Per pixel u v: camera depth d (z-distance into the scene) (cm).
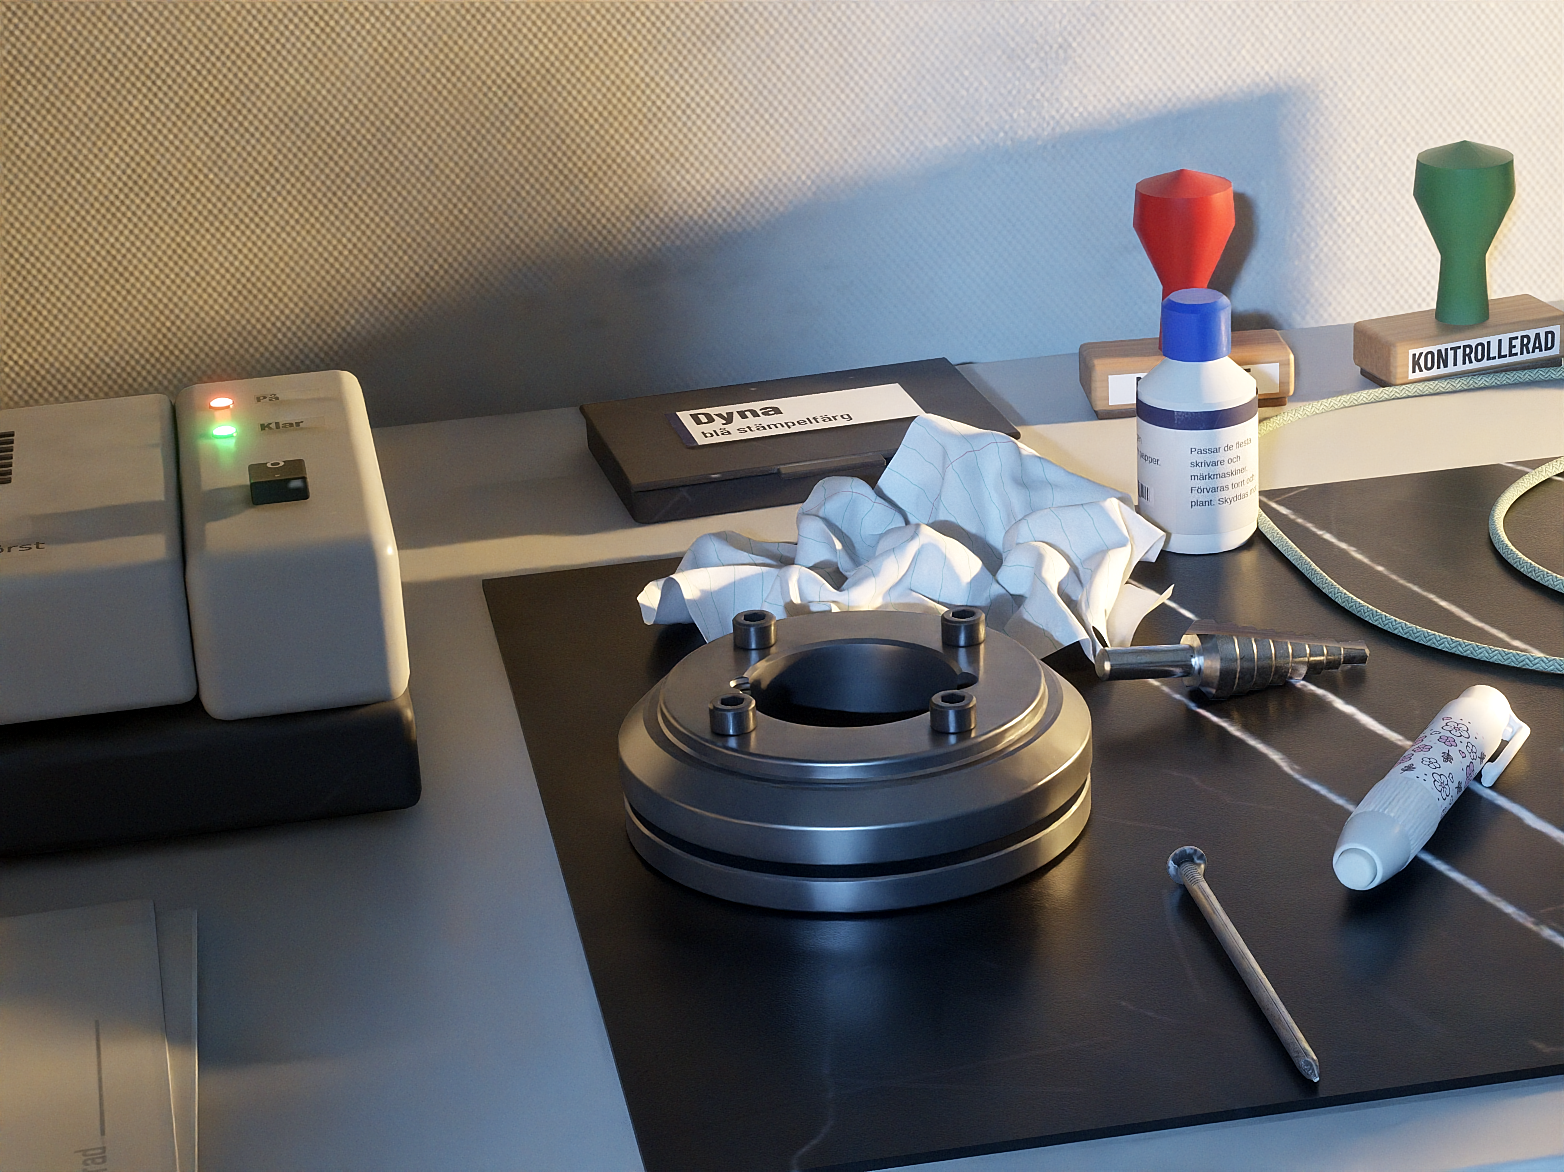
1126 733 82.5
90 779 78.7
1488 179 102.8
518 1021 71.8
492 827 80.4
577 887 76.6
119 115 105.2
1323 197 112.7
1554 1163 64.9
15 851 79.1
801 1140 66.3
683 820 75.5
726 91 108.1
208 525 79.2
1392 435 101.4
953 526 92.8
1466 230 103.6
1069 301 112.5
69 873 79.4
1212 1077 67.6
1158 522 92.7
